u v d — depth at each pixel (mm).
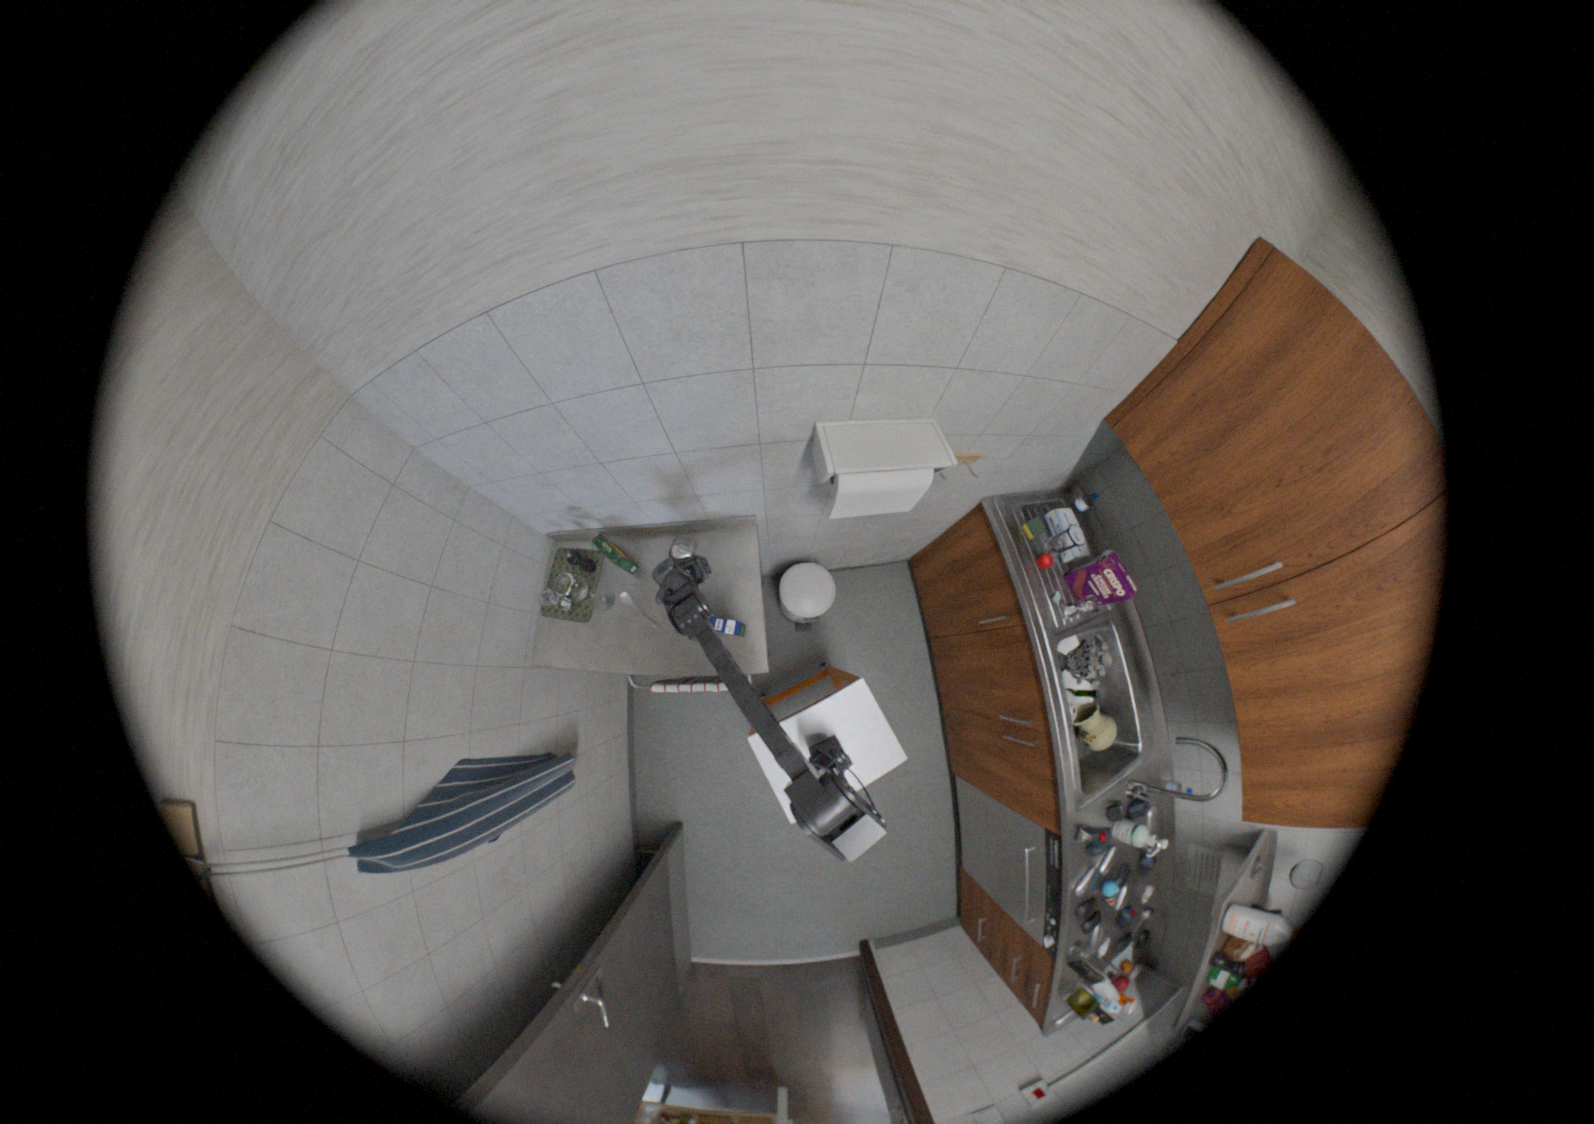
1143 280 208
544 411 449
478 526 637
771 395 494
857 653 1486
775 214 240
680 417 520
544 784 537
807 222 250
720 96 126
